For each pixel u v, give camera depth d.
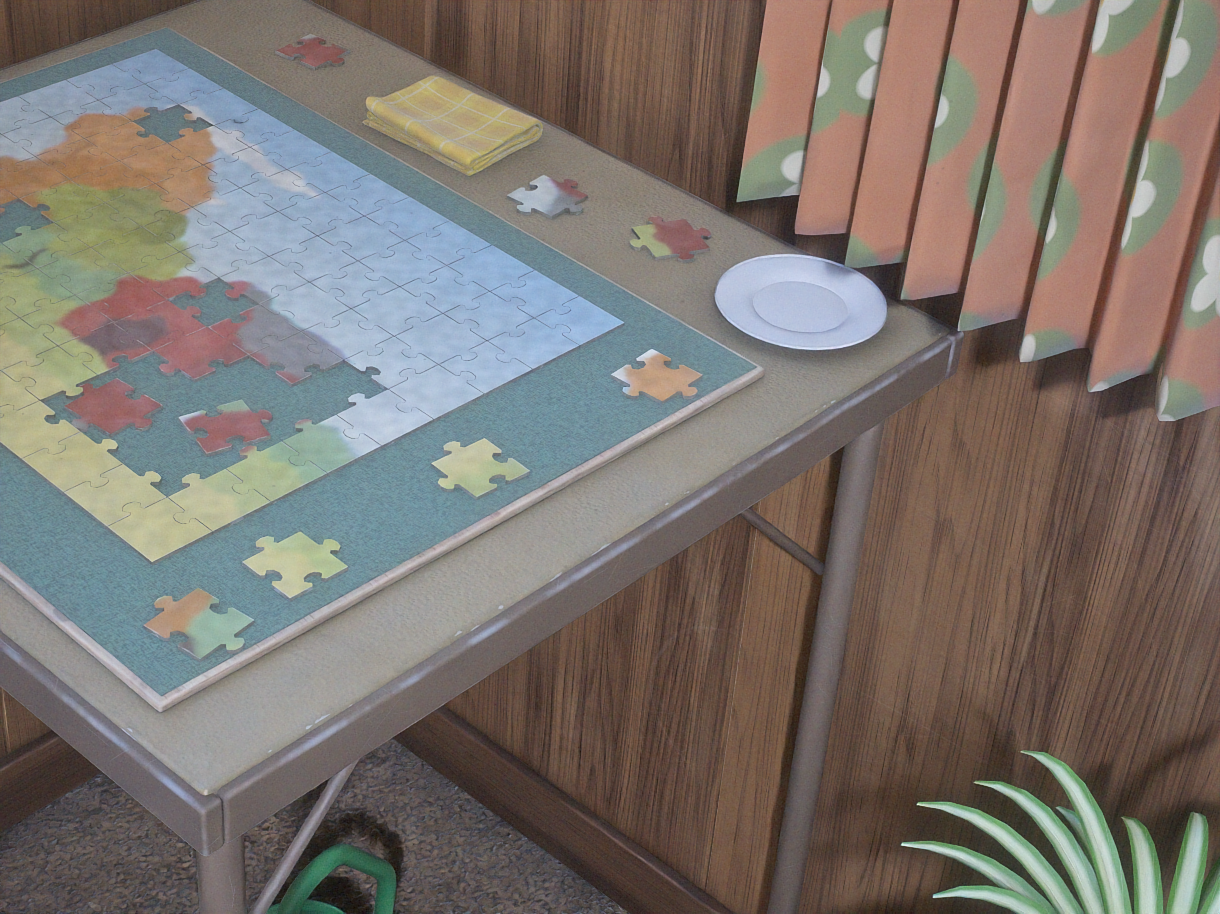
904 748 1.524
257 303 1.246
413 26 1.569
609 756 1.766
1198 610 1.300
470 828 1.882
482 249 1.308
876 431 1.323
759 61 1.167
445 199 1.356
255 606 1.043
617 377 1.212
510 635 1.069
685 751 1.695
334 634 1.041
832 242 1.380
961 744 1.484
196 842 0.964
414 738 1.933
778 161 1.210
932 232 1.125
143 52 1.483
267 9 1.563
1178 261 1.073
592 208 1.373
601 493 1.143
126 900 1.791
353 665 1.025
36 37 1.509
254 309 1.240
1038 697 1.417
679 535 1.149
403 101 1.444
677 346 1.245
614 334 1.250
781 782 1.631
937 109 1.127
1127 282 1.058
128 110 1.413
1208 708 1.325
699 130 1.419
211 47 1.511
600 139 1.485
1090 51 1.017
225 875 1.027
